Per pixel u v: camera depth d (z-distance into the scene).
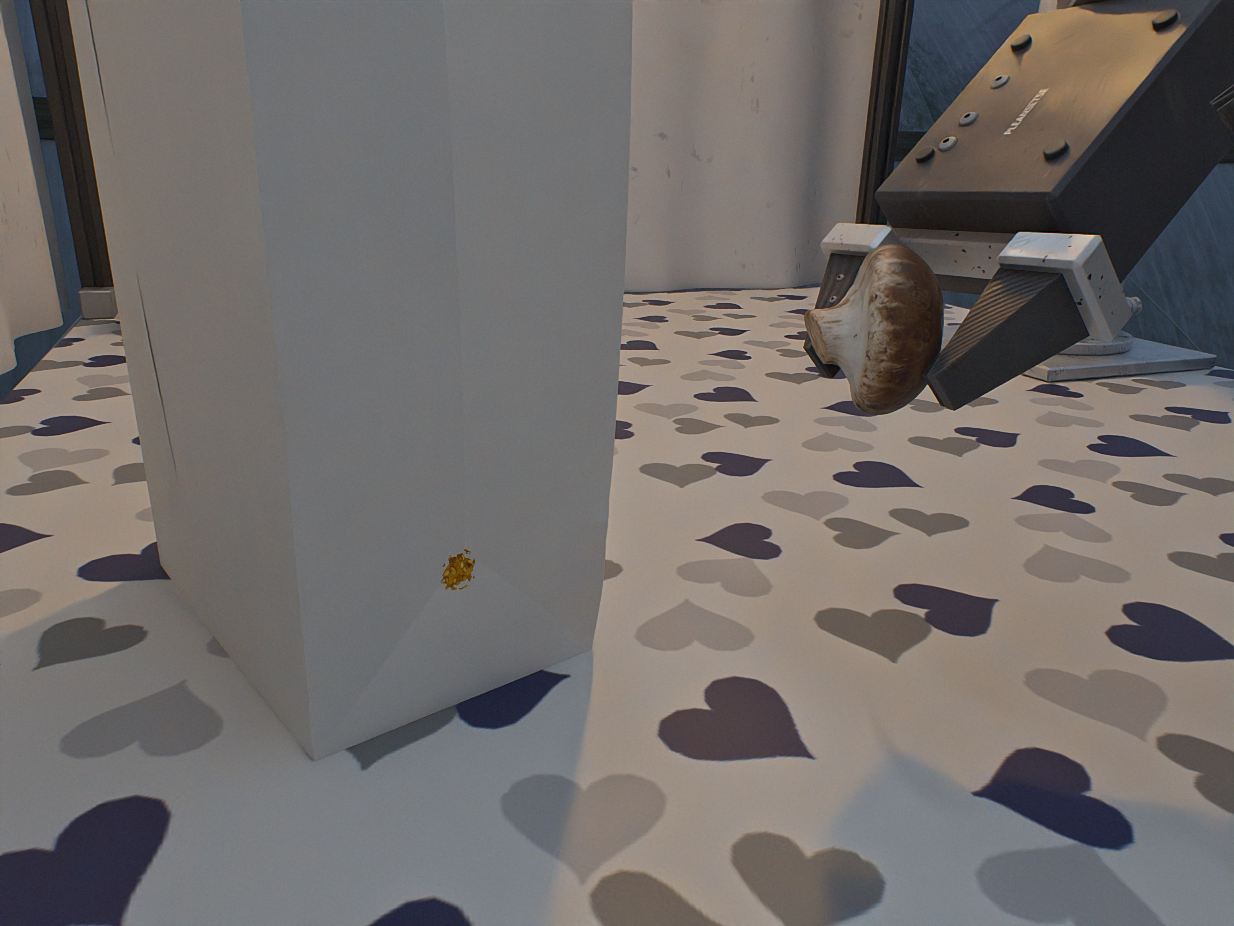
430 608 0.282
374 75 0.227
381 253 0.240
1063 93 0.271
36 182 0.878
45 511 0.439
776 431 0.591
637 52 1.062
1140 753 0.281
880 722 0.291
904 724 0.291
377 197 0.235
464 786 0.258
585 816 0.247
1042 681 0.317
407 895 0.221
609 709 0.294
